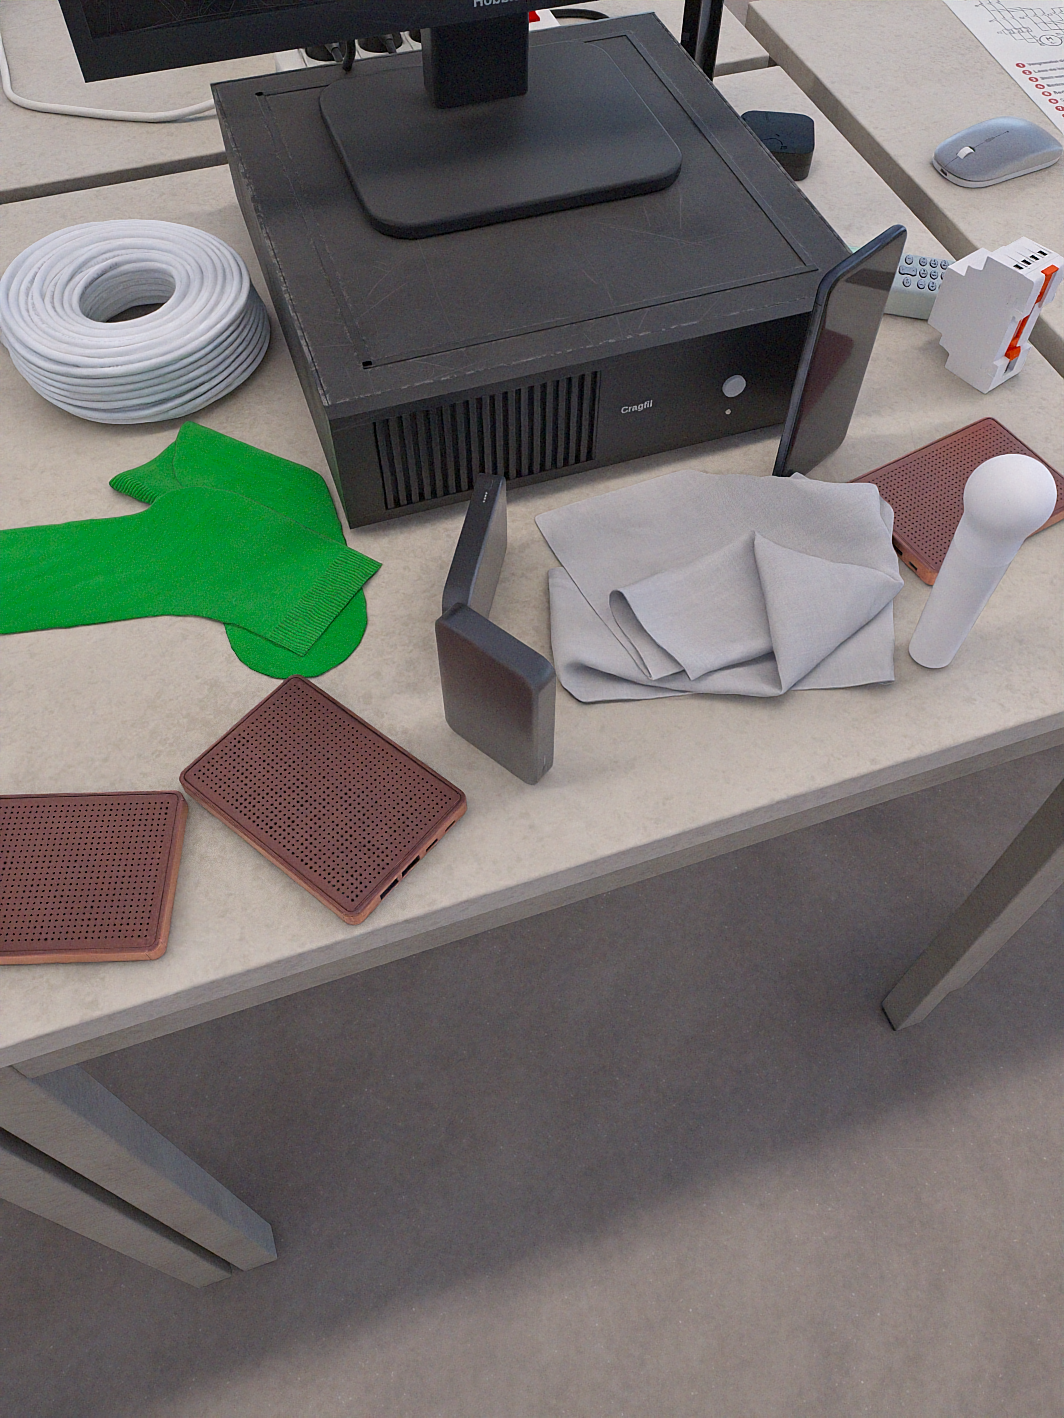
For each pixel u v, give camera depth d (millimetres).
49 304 733
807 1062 1263
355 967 595
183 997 542
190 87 992
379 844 566
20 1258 1145
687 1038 1277
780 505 681
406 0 655
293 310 672
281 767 590
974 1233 1166
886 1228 1167
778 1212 1175
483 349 653
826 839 1419
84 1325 1112
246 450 721
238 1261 1080
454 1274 1140
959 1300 1131
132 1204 809
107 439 744
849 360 663
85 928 539
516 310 673
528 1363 1097
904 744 616
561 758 609
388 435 653
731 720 624
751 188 745
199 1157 1201
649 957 1330
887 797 658
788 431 670
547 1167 1198
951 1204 1181
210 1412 1072
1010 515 526
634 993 1305
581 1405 1078
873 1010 1297
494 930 1347
